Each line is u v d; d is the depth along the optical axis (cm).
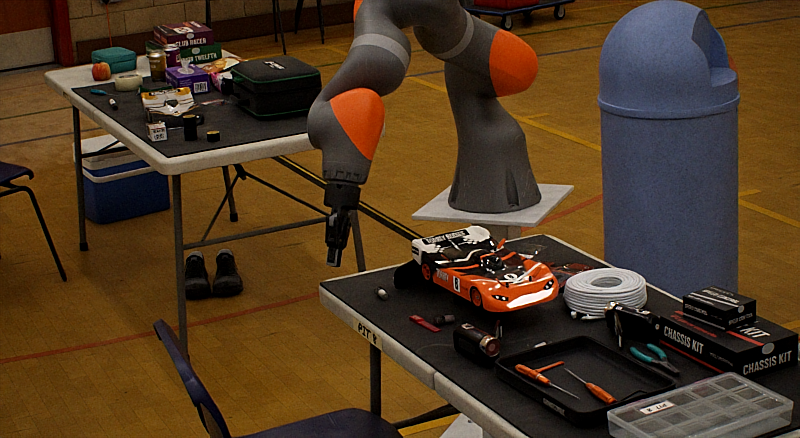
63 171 739.9
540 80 866.3
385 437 318.9
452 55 352.0
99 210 643.7
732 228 482.6
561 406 254.9
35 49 1024.8
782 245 558.4
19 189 553.6
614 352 275.2
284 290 548.7
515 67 360.7
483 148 370.4
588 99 811.8
